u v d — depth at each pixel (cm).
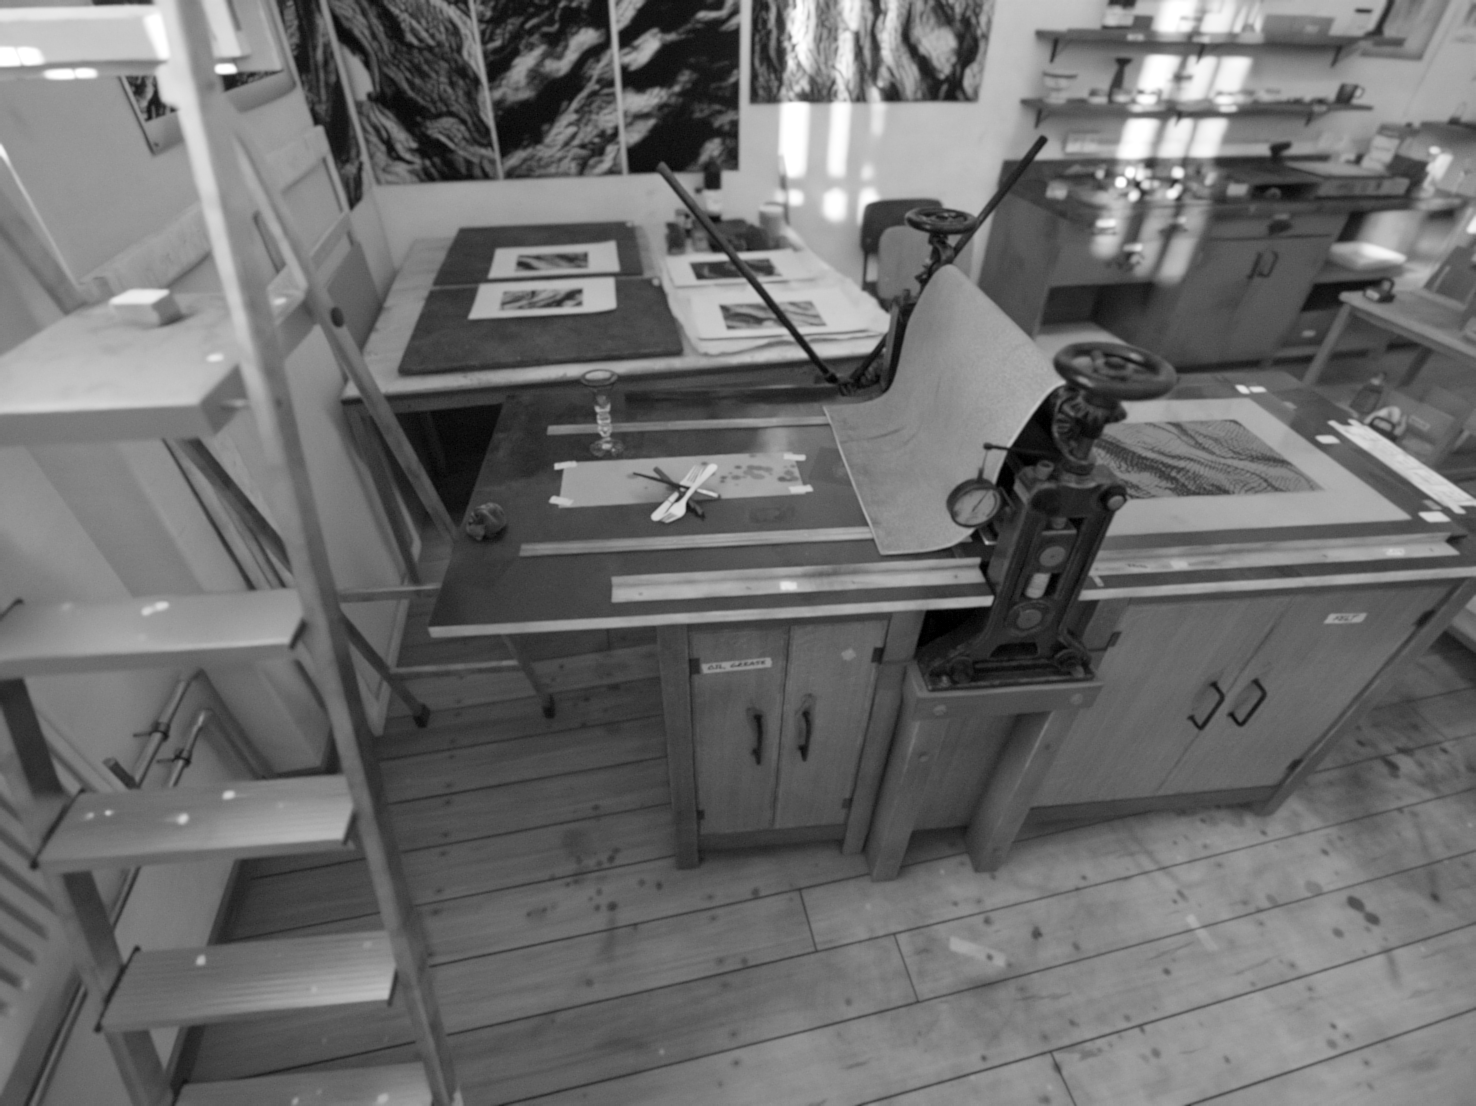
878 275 308.1
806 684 129.9
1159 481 135.1
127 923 126.2
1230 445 146.0
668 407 158.5
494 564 116.1
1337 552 120.8
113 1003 85.0
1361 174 330.7
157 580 138.3
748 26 289.6
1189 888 165.7
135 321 76.8
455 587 111.7
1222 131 359.6
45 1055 100.4
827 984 149.2
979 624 118.3
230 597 76.7
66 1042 102.7
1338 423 157.2
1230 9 323.4
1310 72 349.5
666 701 127.5
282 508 70.0
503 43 275.7
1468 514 130.5
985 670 123.1
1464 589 128.9
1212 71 339.5
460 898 162.2
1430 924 158.9
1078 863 170.4
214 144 60.9
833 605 109.7
